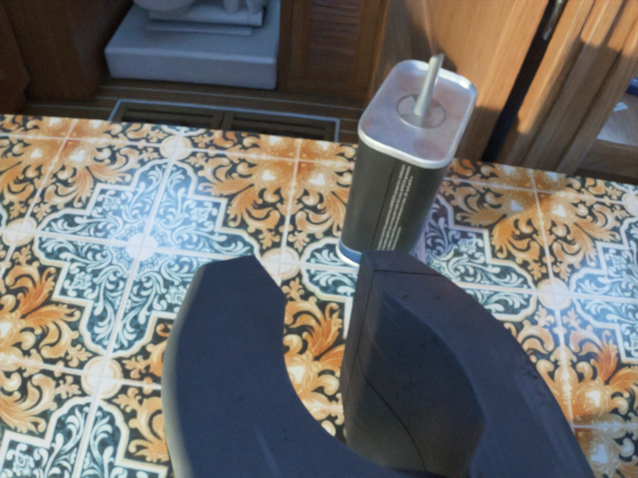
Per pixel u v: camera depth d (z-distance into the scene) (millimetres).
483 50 476
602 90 395
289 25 1507
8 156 360
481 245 340
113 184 350
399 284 129
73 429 255
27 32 1413
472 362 102
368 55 1572
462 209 356
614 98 396
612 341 304
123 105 1647
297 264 323
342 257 323
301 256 326
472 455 86
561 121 435
